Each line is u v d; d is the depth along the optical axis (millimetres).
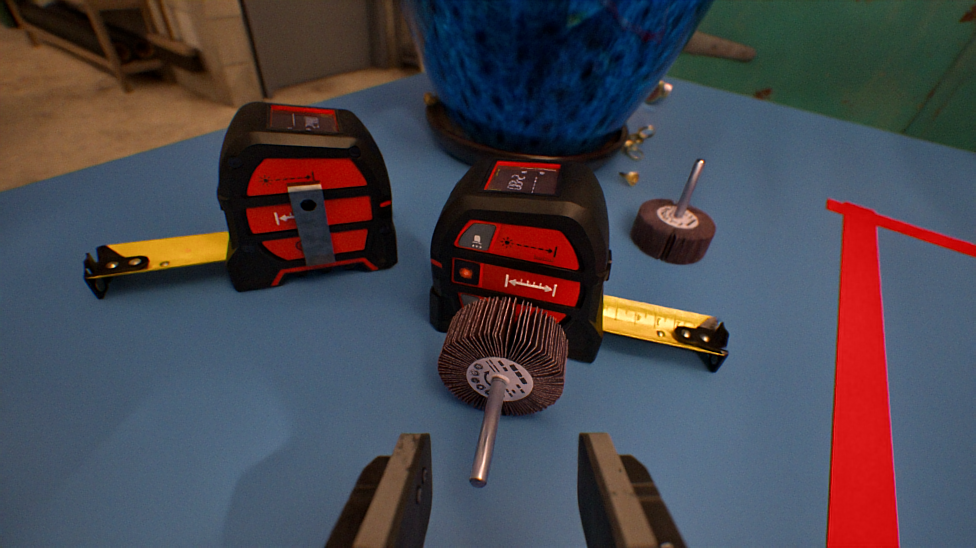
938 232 351
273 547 141
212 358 195
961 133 621
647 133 460
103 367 186
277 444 168
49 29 2381
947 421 207
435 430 178
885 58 625
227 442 166
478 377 170
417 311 229
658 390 204
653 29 261
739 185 383
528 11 244
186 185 300
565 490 165
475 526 152
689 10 266
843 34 636
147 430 167
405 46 2951
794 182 399
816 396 211
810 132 513
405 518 82
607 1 239
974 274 308
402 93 482
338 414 180
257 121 191
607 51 264
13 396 172
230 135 189
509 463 171
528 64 270
